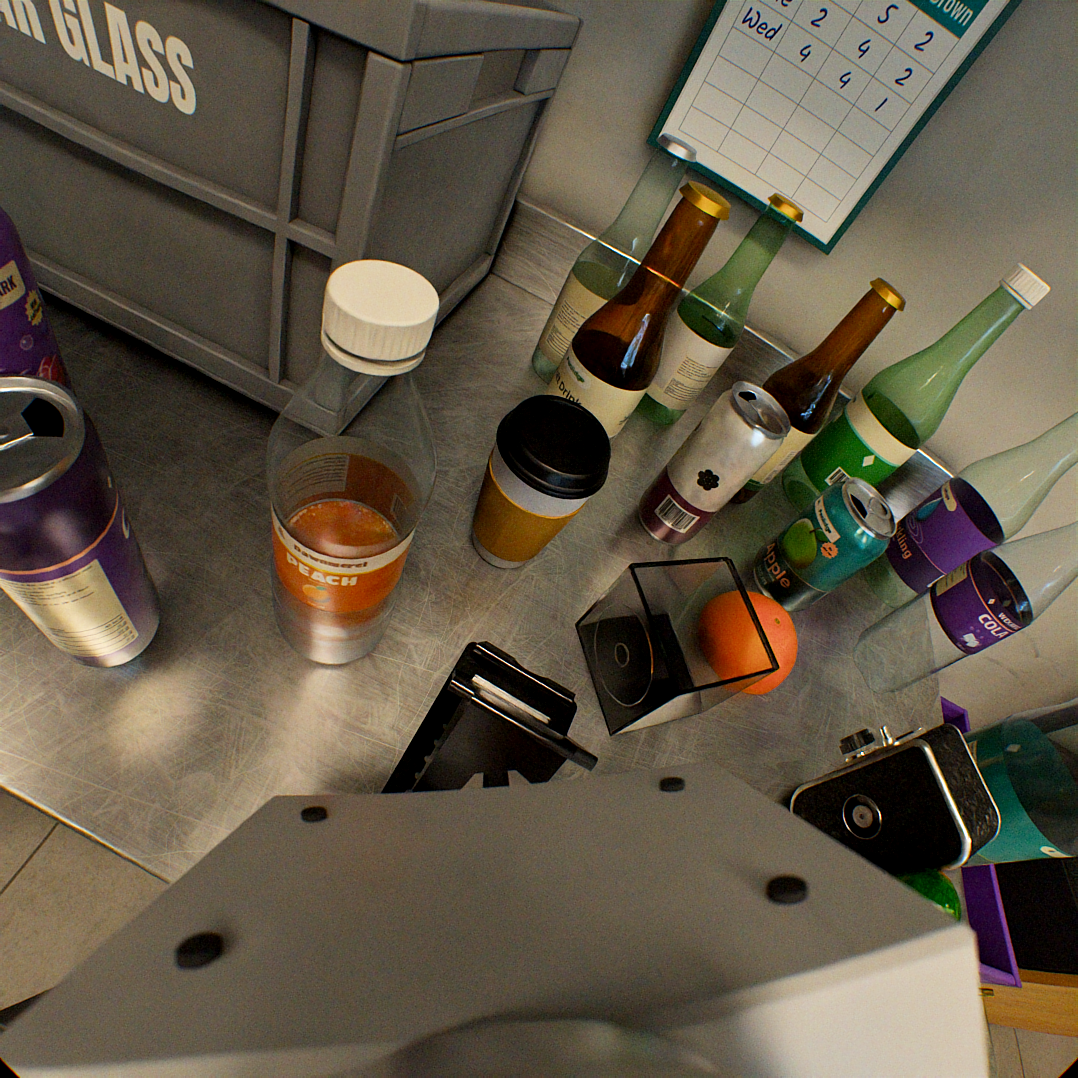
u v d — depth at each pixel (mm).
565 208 529
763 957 55
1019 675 776
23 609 179
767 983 50
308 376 333
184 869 203
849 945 54
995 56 331
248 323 315
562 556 389
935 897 219
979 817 236
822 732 387
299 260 274
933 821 243
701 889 73
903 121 360
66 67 222
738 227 490
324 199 245
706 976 53
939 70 331
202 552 290
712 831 94
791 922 61
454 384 448
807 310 524
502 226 505
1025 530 598
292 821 109
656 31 389
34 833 729
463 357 473
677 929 64
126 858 197
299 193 245
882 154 381
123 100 227
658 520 413
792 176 420
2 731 201
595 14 392
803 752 369
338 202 244
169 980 54
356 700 281
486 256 524
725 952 57
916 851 249
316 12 177
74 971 55
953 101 356
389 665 299
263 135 226
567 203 525
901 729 421
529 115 405
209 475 318
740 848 85
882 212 432
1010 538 614
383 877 84
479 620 336
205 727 241
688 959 57
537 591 364
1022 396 493
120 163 245
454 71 228
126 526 196
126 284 317
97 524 169
